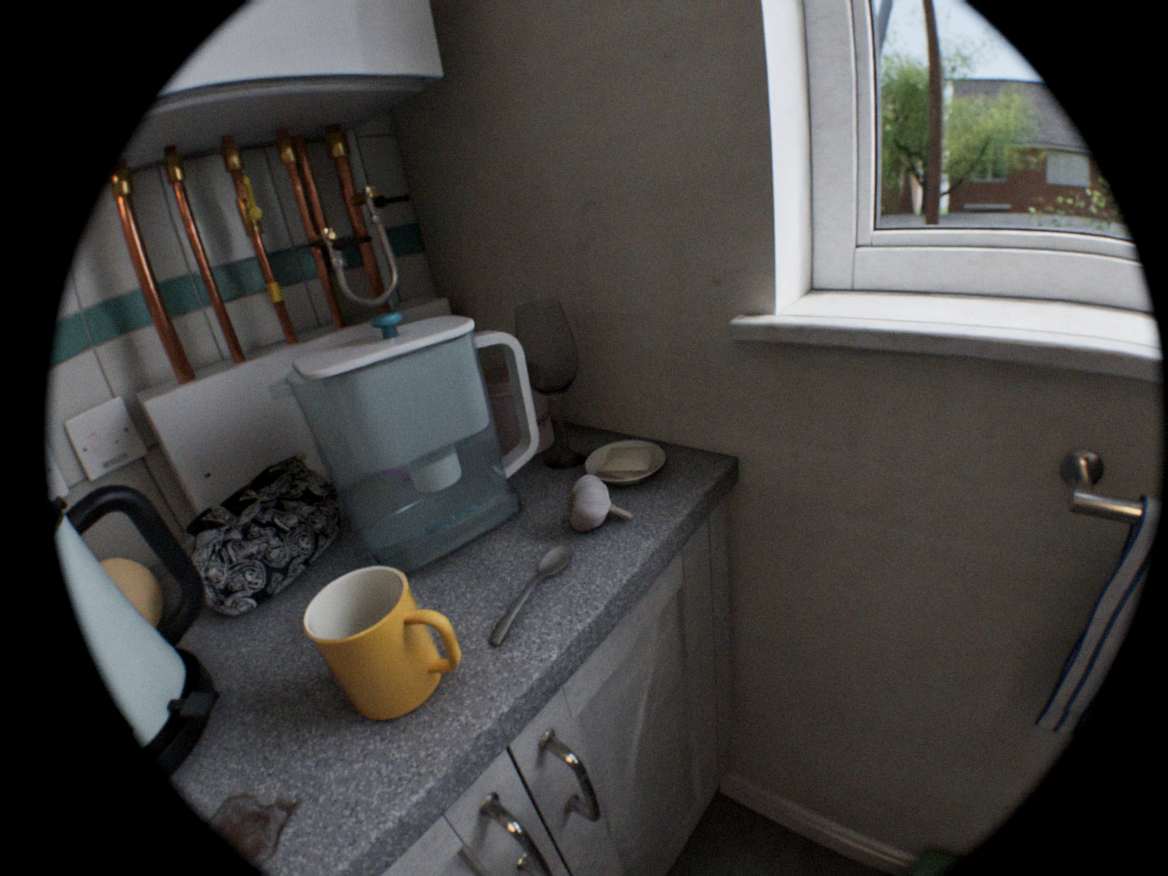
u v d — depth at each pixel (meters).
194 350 0.613
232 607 0.480
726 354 0.598
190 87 0.347
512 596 0.474
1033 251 0.458
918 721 0.649
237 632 0.468
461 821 0.359
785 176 0.502
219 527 0.473
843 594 0.642
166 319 0.520
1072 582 0.448
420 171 0.794
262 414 0.615
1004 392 0.429
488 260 0.786
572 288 0.704
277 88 0.440
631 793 0.607
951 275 0.519
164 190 0.543
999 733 0.570
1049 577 0.463
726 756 0.934
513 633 0.431
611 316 0.682
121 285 0.526
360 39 0.457
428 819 0.314
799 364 0.547
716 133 0.491
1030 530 0.460
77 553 0.298
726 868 0.906
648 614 0.550
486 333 0.551
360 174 0.711
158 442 0.589
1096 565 0.425
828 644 0.695
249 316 0.664
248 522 0.501
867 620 0.635
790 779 0.899
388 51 0.484
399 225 0.823
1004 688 0.544
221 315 0.572
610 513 0.576
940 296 0.524
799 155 0.528
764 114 0.454
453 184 0.759
